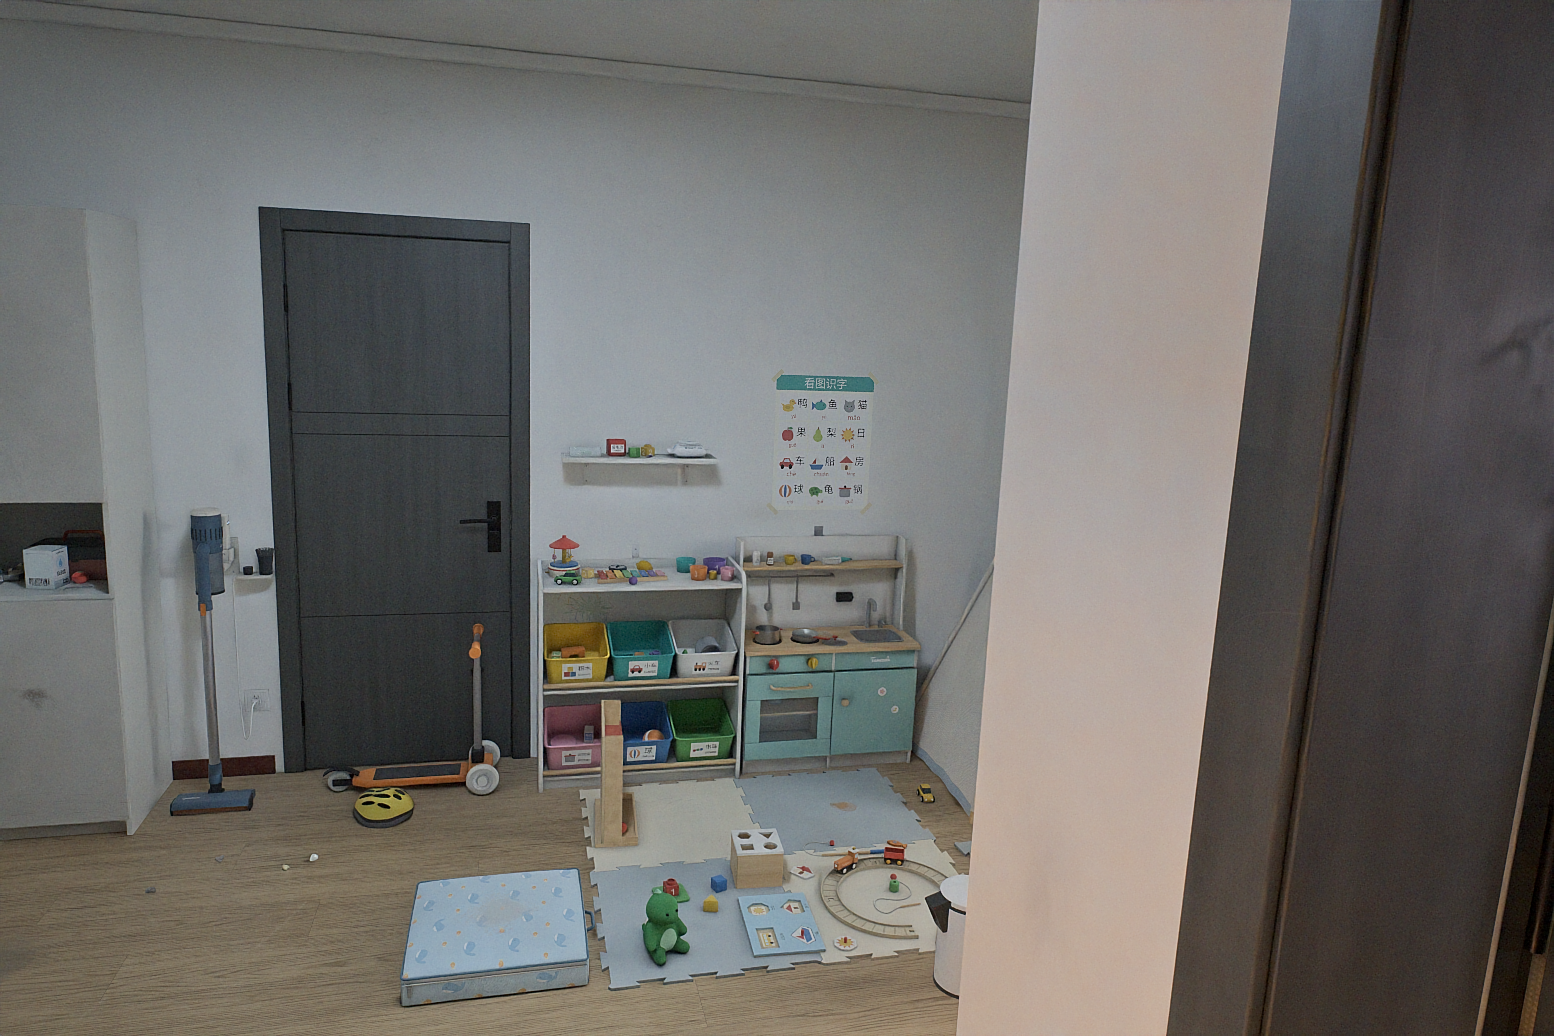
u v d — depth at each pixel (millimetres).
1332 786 580
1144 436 718
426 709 4042
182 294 3575
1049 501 847
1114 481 755
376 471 3836
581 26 3319
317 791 3808
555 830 3592
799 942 2965
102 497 3223
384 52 3548
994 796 947
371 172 3650
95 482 3210
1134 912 732
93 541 3517
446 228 3732
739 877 3244
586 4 3084
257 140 3546
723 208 3971
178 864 3276
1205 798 637
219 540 3565
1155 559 706
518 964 2712
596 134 3810
